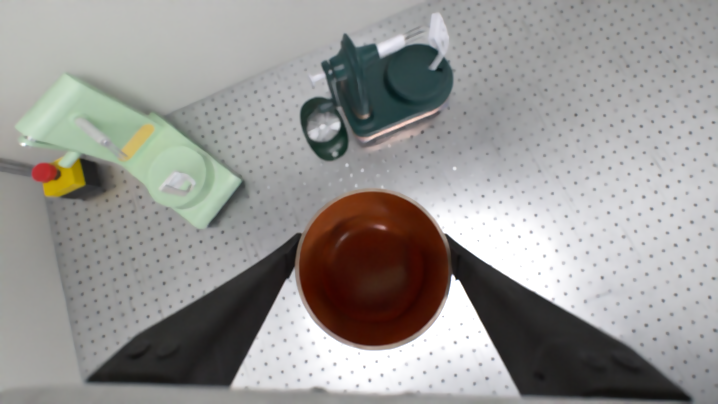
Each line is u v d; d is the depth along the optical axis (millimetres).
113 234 557
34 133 380
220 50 499
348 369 481
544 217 500
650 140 510
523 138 528
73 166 536
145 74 482
